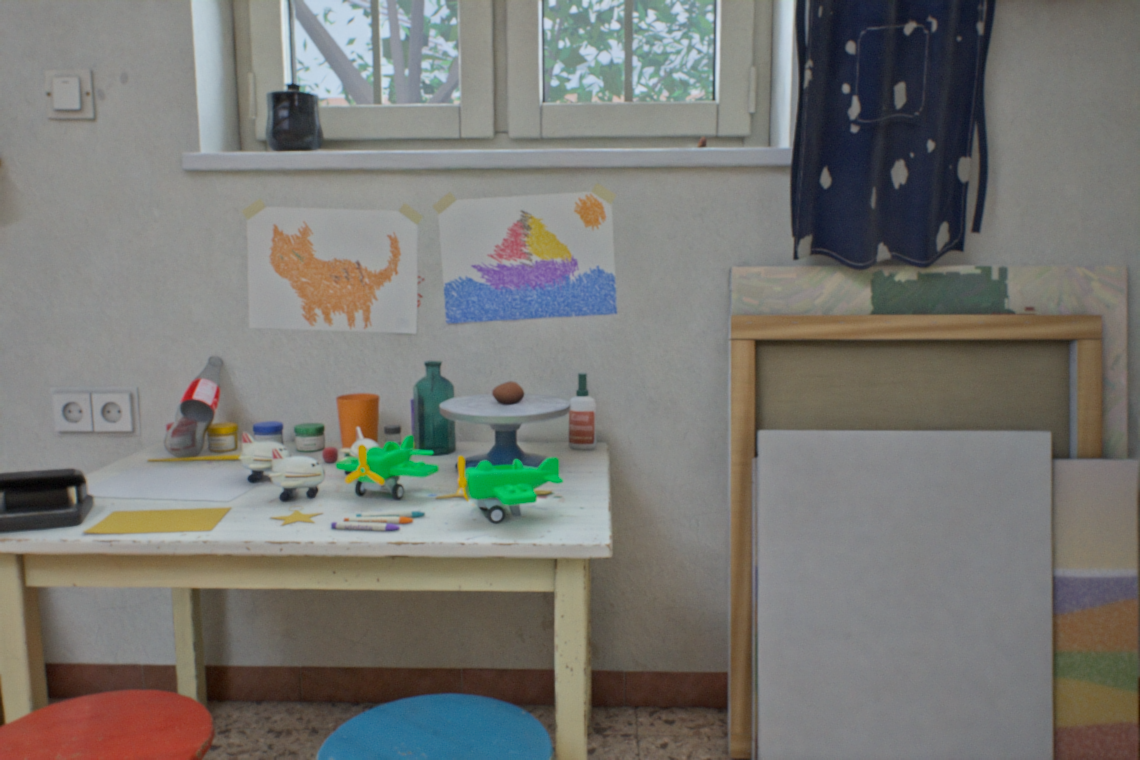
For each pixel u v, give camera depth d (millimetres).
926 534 1486
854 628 1488
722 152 1549
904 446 1489
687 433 1641
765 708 1492
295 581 1151
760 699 1493
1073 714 1497
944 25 1452
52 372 1670
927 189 1486
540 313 1619
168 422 1675
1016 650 1478
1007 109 1541
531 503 1254
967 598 1482
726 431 1638
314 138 1621
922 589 1485
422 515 1192
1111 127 1539
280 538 1111
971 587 1482
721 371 1623
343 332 1639
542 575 1138
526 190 1591
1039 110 1539
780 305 1565
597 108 1715
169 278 1637
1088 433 1517
